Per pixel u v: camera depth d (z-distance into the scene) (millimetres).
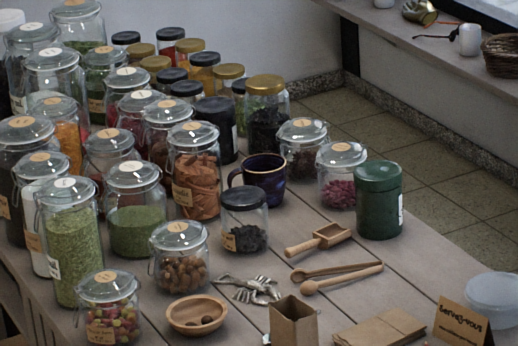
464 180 4286
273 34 4886
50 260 2226
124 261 2399
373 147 4571
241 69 2917
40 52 2755
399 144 4577
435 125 4560
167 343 2147
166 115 2549
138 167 2372
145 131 2575
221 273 2334
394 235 2404
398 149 4541
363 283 2266
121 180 2348
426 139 4599
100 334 2111
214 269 2349
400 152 4518
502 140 4220
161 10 4637
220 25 4768
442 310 2082
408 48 4219
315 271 2283
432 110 4570
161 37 3161
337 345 2092
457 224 4017
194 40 3116
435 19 4348
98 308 2096
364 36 4875
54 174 2271
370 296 2225
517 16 4189
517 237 3913
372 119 4790
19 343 3023
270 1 4830
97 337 2116
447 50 4119
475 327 2030
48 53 2745
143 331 2177
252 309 2216
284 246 2407
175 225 2265
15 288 2826
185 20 4695
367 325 2116
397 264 2316
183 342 2138
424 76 4560
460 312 2052
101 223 2543
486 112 4264
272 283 2290
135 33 3194
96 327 2108
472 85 4299
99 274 2128
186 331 2124
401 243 2384
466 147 4413
